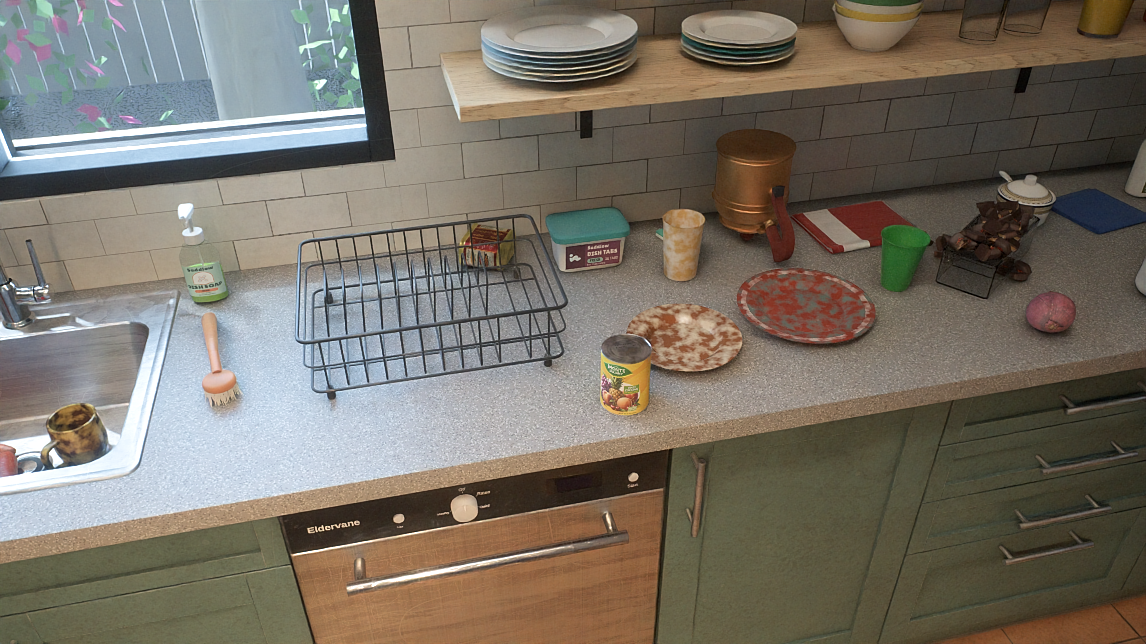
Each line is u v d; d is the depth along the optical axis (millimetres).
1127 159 2073
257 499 1217
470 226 1615
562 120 1697
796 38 1610
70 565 1269
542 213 1800
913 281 1653
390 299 1625
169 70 5262
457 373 1409
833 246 1738
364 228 1729
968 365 1442
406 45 1552
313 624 1426
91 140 1770
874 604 1789
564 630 1585
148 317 1582
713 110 1758
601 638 1623
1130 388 1597
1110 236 1783
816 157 1874
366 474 1253
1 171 1544
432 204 1733
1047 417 1577
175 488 1235
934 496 1631
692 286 1649
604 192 1805
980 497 1666
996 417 1557
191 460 1281
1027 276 1663
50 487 1238
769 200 1661
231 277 1695
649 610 1609
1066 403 1535
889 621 1838
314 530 1306
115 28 5070
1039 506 1741
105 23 4237
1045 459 1659
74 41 5060
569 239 1634
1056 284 1639
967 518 1708
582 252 1666
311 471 1259
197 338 1531
